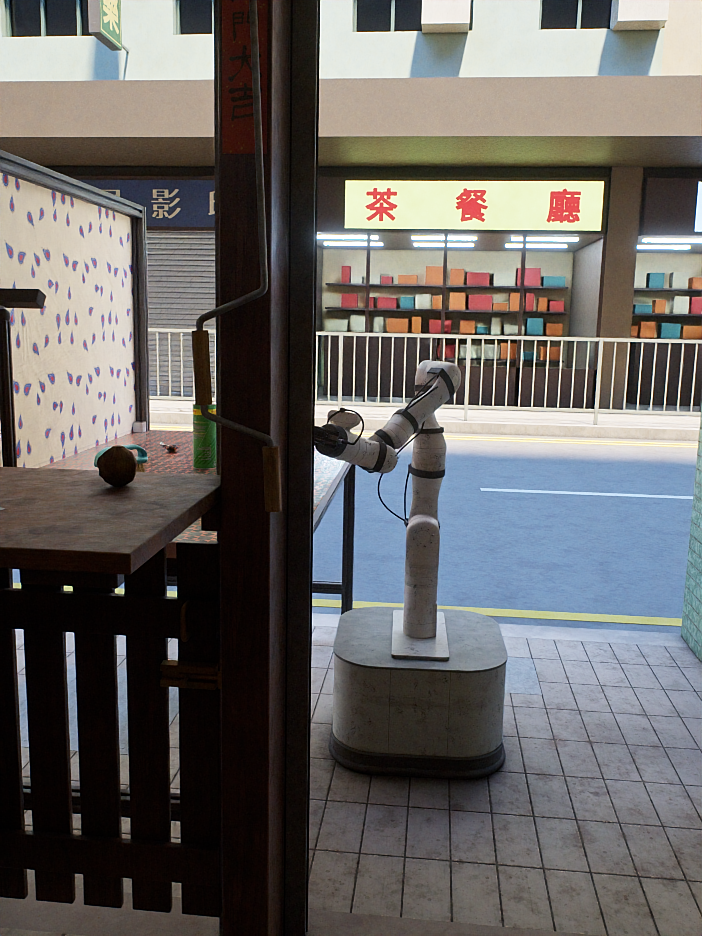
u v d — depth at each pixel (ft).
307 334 4.693
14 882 5.222
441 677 7.132
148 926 5.453
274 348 4.346
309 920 5.537
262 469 4.362
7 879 5.224
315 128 4.507
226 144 4.108
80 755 5.028
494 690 7.251
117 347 9.443
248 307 4.231
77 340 8.361
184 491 4.325
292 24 4.432
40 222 7.483
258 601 4.485
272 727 4.700
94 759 5.023
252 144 4.094
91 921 5.488
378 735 7.258
